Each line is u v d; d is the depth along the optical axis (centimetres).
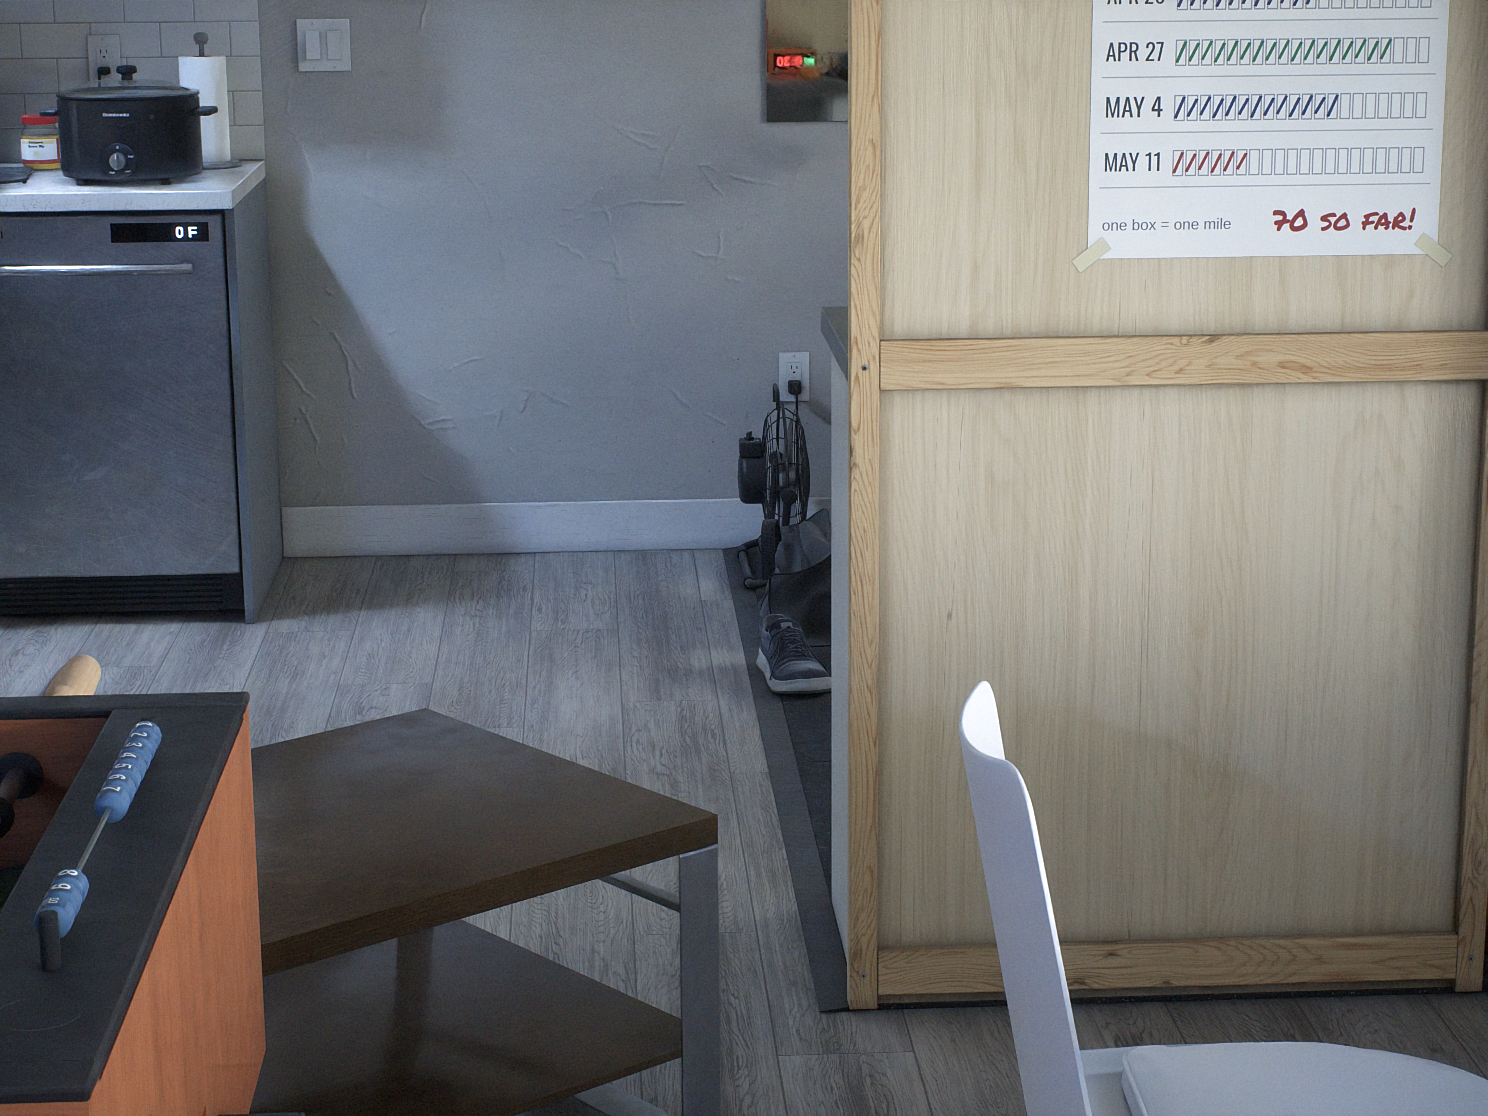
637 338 648.7
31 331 579.7
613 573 637.6
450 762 356.2
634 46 633.3
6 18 623.4
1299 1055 261.6
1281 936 392.4
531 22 630.8
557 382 650.0
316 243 639.5
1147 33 362.7
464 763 355.8
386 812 337.4
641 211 642.0
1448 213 370.5
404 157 636.1
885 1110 359.9
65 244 576.0
